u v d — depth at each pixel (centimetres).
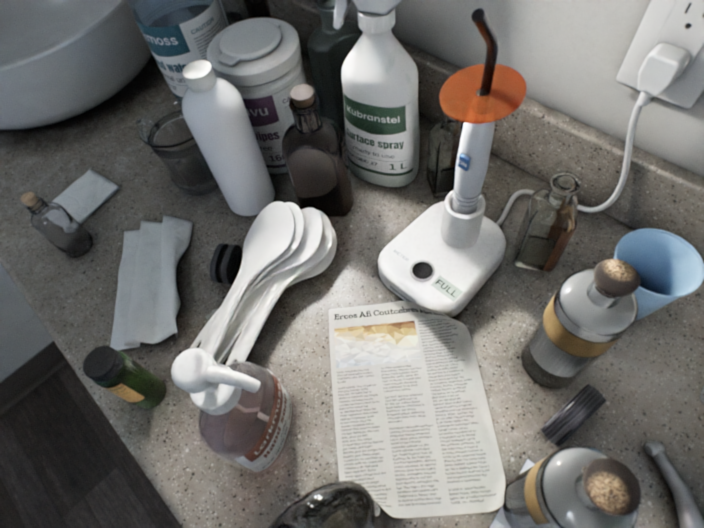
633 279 30.8
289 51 50.8
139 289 53.8
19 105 64.8
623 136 48.4
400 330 49.2
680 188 45.3
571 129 50.0
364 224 57.3
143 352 51.2
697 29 36.7
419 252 50.5
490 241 50.3
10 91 62.5
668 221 48.7
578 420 38.2
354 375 47.2
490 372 45.9
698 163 44.7
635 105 42.6
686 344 45.3
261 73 49.8
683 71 39.3
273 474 43.1
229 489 42.8
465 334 47.9
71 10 87.3
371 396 45.9
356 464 42.7
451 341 48.0
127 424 47.1
